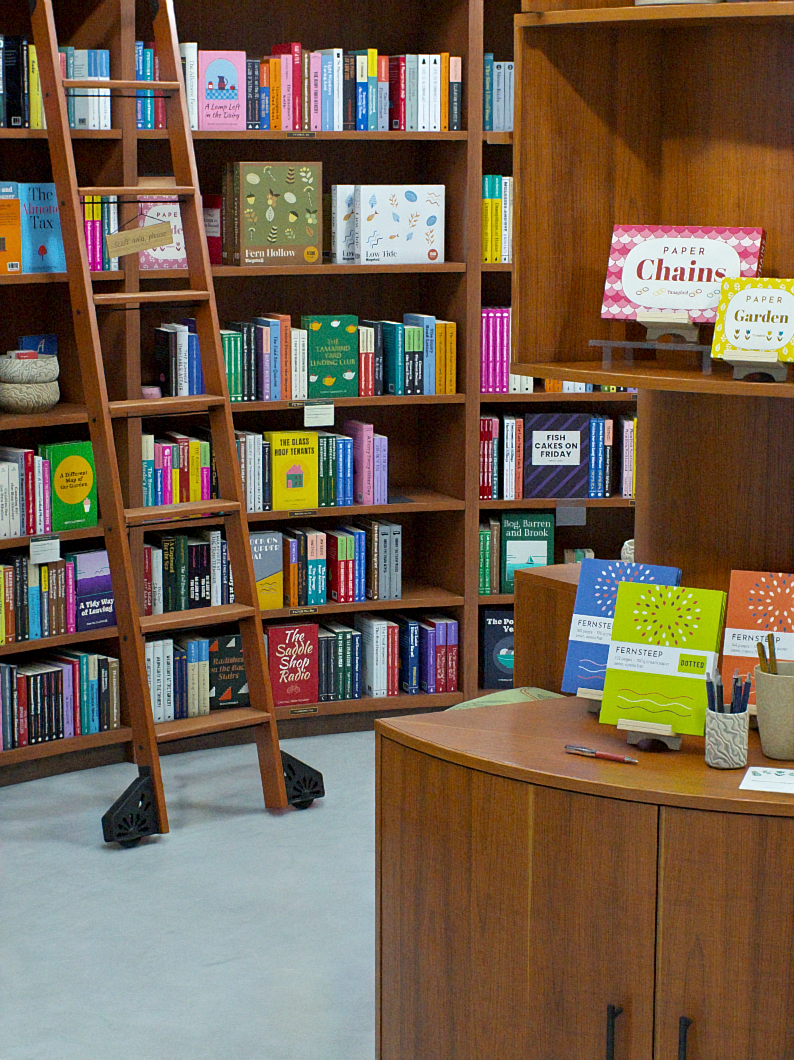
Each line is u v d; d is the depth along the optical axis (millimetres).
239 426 6717
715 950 3365
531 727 3723
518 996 3546
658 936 3395
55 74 5664
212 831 5743
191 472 6360
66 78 5978
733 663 3717
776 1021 3357
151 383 6588
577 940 3463
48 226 6041
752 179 3726
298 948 4906
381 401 6553
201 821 5828
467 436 6635
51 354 6313
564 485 6731
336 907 5171
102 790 6106
